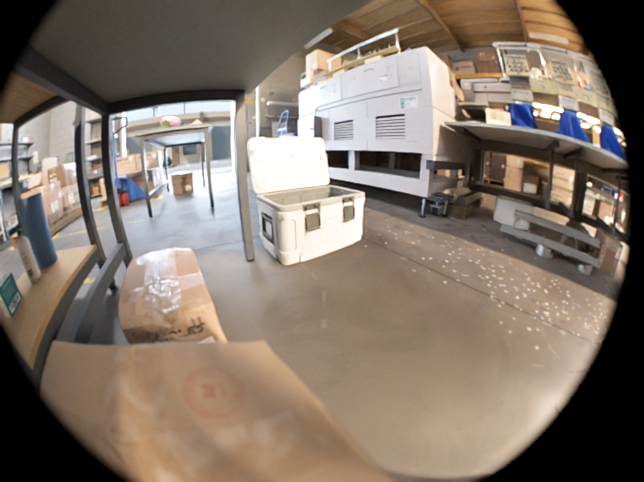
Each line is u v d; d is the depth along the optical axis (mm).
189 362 136
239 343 180
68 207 1289
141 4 113
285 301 642
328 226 934
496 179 3347
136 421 51
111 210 531
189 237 1148
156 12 151
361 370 371
